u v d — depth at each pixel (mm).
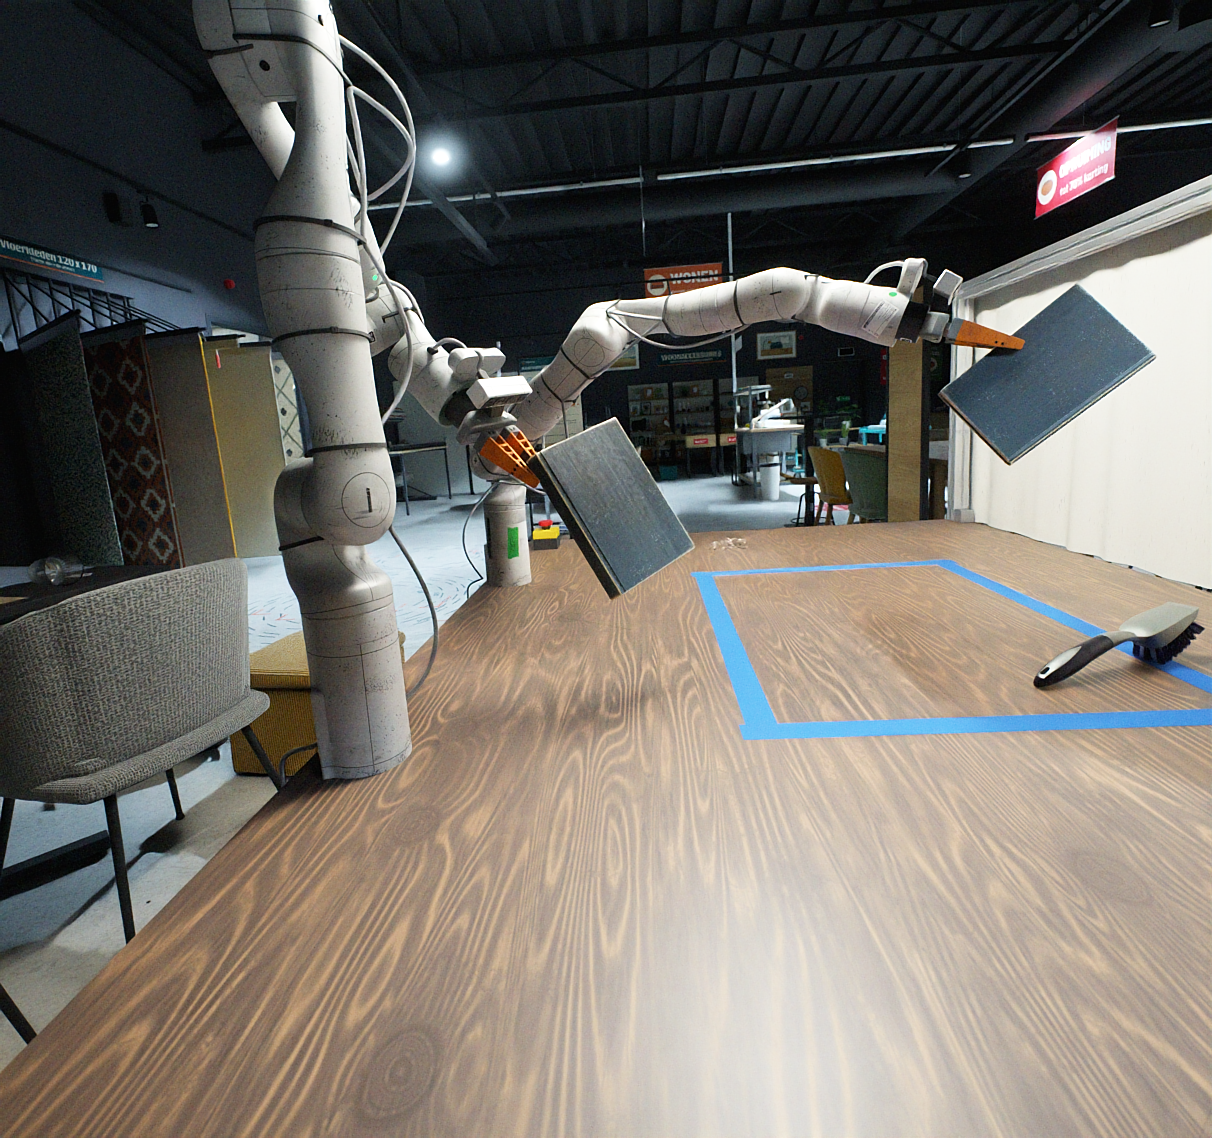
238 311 7050
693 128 8224
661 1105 327
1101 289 1297
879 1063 341
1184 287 1108
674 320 1032
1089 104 8146
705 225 11885
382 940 448
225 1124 332
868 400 15064
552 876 500
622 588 766
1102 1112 311
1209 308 1058
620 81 6199
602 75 6223
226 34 548
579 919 455
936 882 467
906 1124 311
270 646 2239
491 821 576
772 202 8196
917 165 7919
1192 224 1084
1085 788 566
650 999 388
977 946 410
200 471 4627
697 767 643
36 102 4794
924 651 904
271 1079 354
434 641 721
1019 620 1003
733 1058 349
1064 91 5819
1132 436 1244
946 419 11354
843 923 435
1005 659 857
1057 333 824
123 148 5585
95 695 1269
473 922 459
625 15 5745
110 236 5399
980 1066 336
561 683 878
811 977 395
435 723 781
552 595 1345
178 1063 367
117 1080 360
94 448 3855
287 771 2062
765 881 479
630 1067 348
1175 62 7379
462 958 428
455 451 11308
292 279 577
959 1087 326
